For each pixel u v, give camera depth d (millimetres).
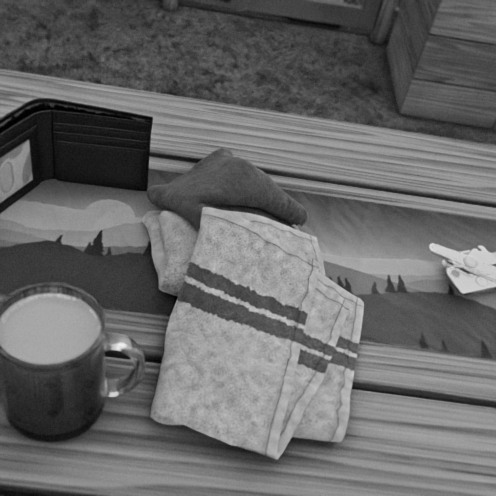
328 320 627
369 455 551
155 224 680
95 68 2351
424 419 583
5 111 807
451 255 700
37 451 514
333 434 539
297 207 679
